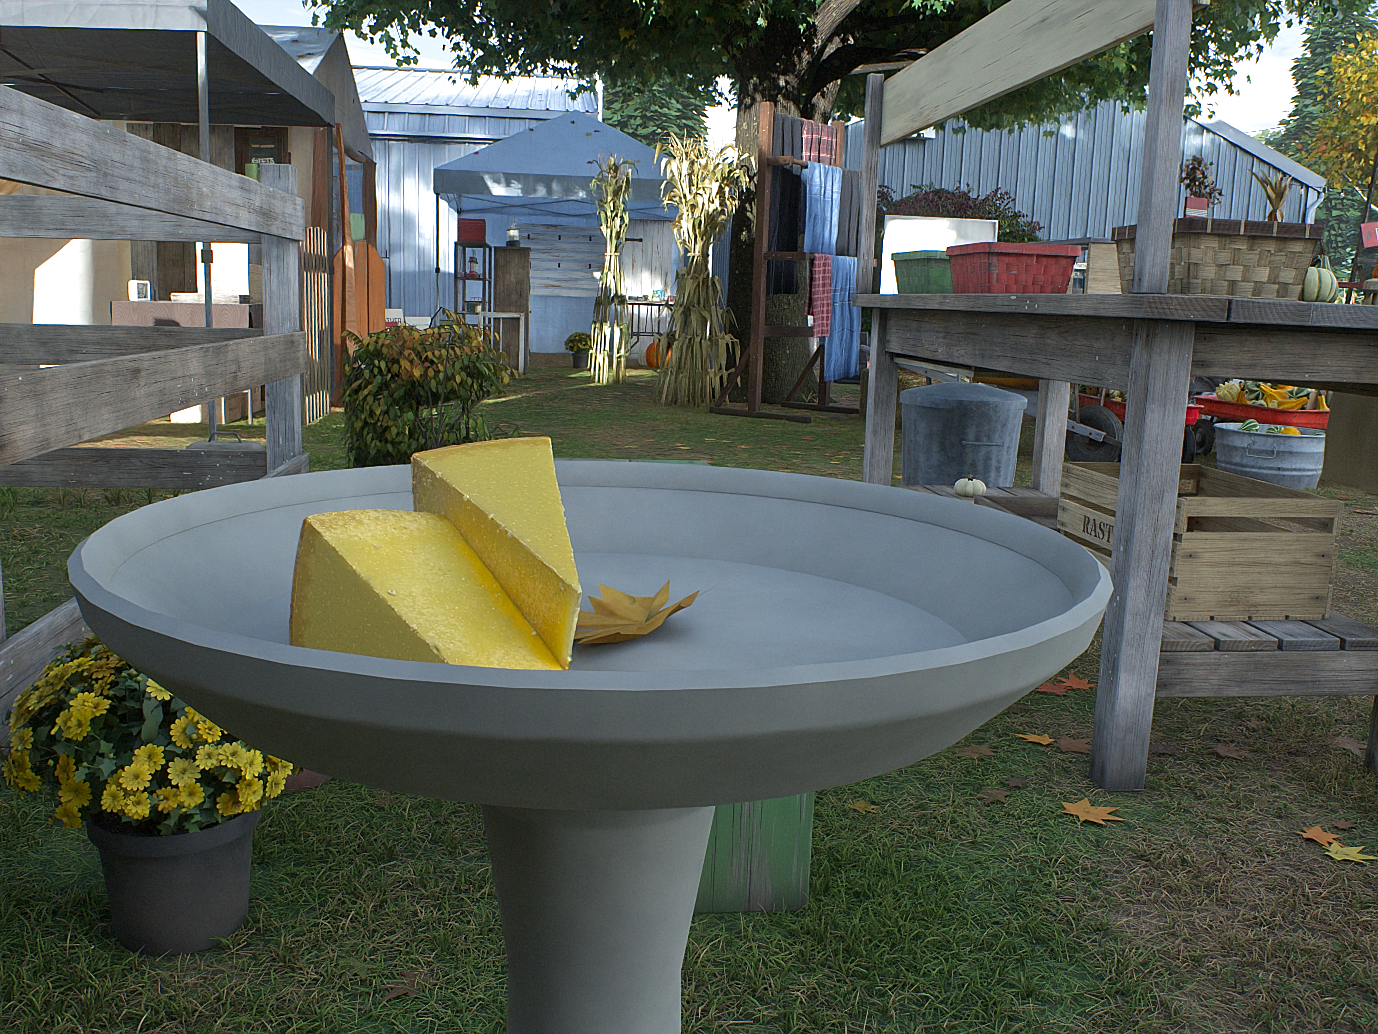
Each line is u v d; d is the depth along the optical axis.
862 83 11.215
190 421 6.744
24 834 1.669
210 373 2.928
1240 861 1.726
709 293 8.780
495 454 0.619
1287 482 5.596
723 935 1.461
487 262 15.493
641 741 0.378
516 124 18.148
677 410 8.362
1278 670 1.984
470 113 18.052
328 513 0.552
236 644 0.394
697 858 0.619
